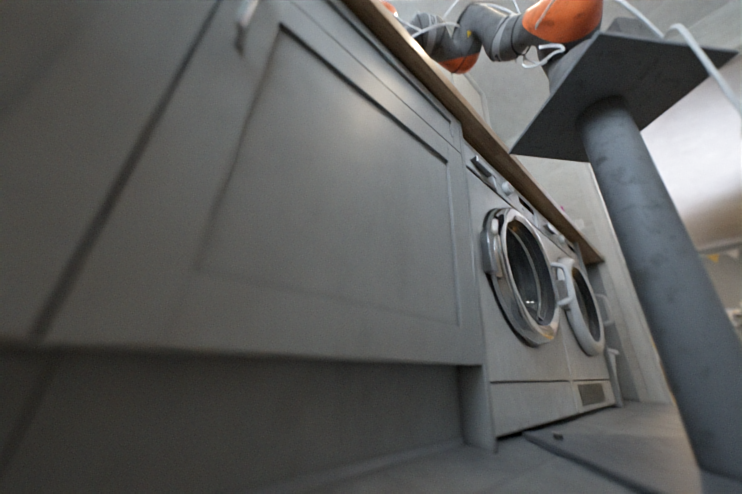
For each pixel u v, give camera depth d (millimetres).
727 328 411
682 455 458
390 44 603
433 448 448
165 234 232
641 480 342
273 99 360
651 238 494
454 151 697
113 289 201
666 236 482
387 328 373
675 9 1629
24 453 192
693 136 2485
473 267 593
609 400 1101
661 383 1393
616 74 580
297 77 401
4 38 204
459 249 571
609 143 594
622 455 441
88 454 210
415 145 584
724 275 4218
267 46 368
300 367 339
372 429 383
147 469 229
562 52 790
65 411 209
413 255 471
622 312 1581
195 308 231
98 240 202
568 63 694
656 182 524
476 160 787
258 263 286
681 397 425
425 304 455
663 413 1038
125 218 217
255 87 336
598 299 1688
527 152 804
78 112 215
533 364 701
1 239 172
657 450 480
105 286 198
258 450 285
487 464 406
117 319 198
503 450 478
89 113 220
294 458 306
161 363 253
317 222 352
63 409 208
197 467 250
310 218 346
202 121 280
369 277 387
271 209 313
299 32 421
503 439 549
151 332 208
